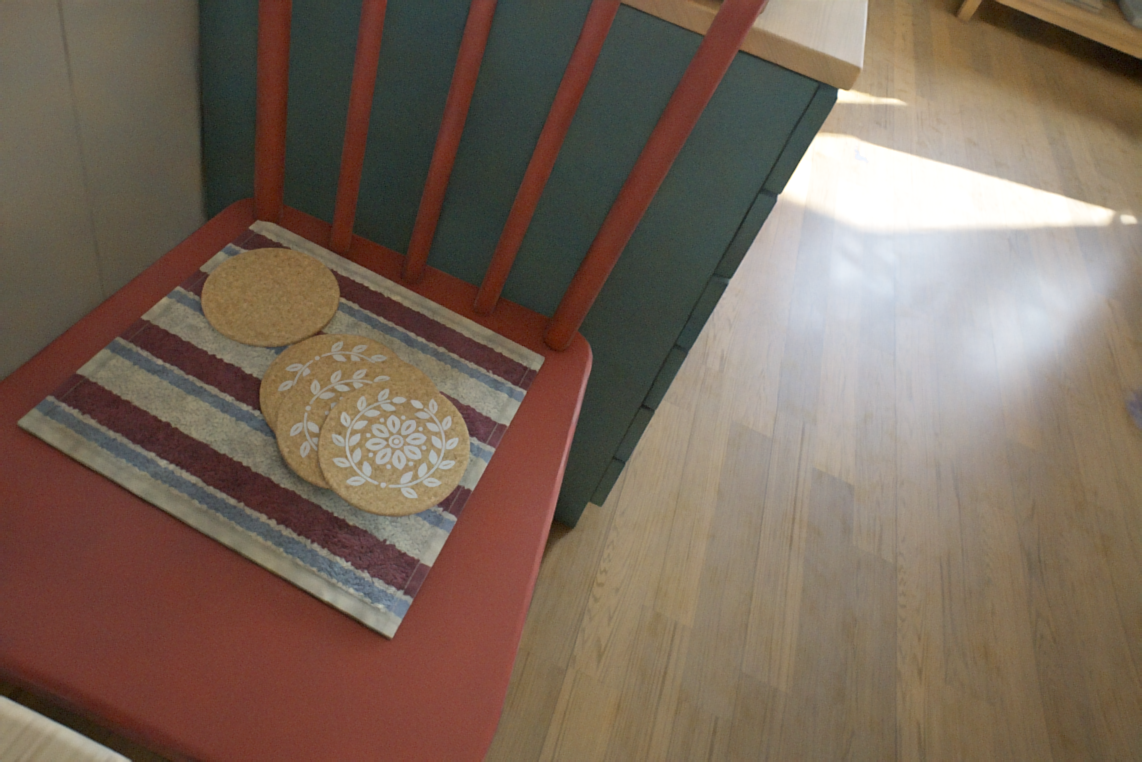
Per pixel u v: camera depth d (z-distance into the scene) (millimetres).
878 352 1451
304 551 492
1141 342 1685
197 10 770
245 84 790
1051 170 2171
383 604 481
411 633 477
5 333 699
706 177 678
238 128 827
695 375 1295
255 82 784
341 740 428
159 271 623
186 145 845
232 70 785
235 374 569
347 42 721
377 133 770
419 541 514
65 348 555
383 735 435
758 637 1002
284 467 528
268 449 534
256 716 426
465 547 523
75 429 511
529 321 680
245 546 485
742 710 932
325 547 497
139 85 735
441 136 605
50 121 648
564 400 629
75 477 493
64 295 756
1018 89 2531
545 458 587
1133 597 1194
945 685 1017
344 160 638
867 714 965
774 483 1180
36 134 639
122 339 567
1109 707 1055
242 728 421
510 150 729
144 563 468
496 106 707
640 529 1069
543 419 611
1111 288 1811
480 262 824
